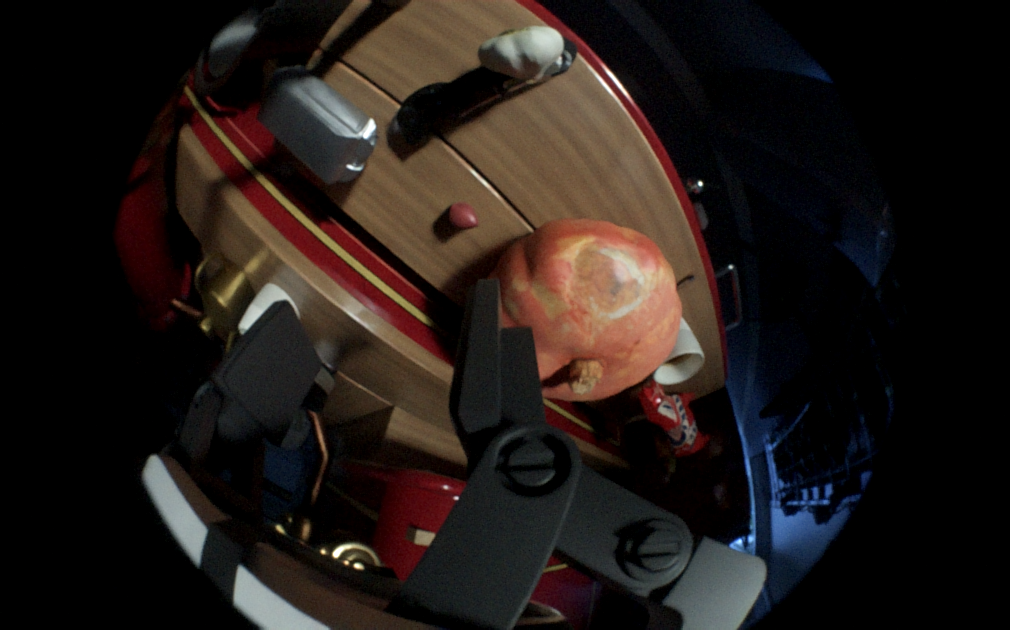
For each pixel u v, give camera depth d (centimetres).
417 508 19.0
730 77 38.2
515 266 16.8
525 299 16.4
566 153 16.9
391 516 18.4
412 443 35.5
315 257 21.9
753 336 130.6
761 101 28.0
